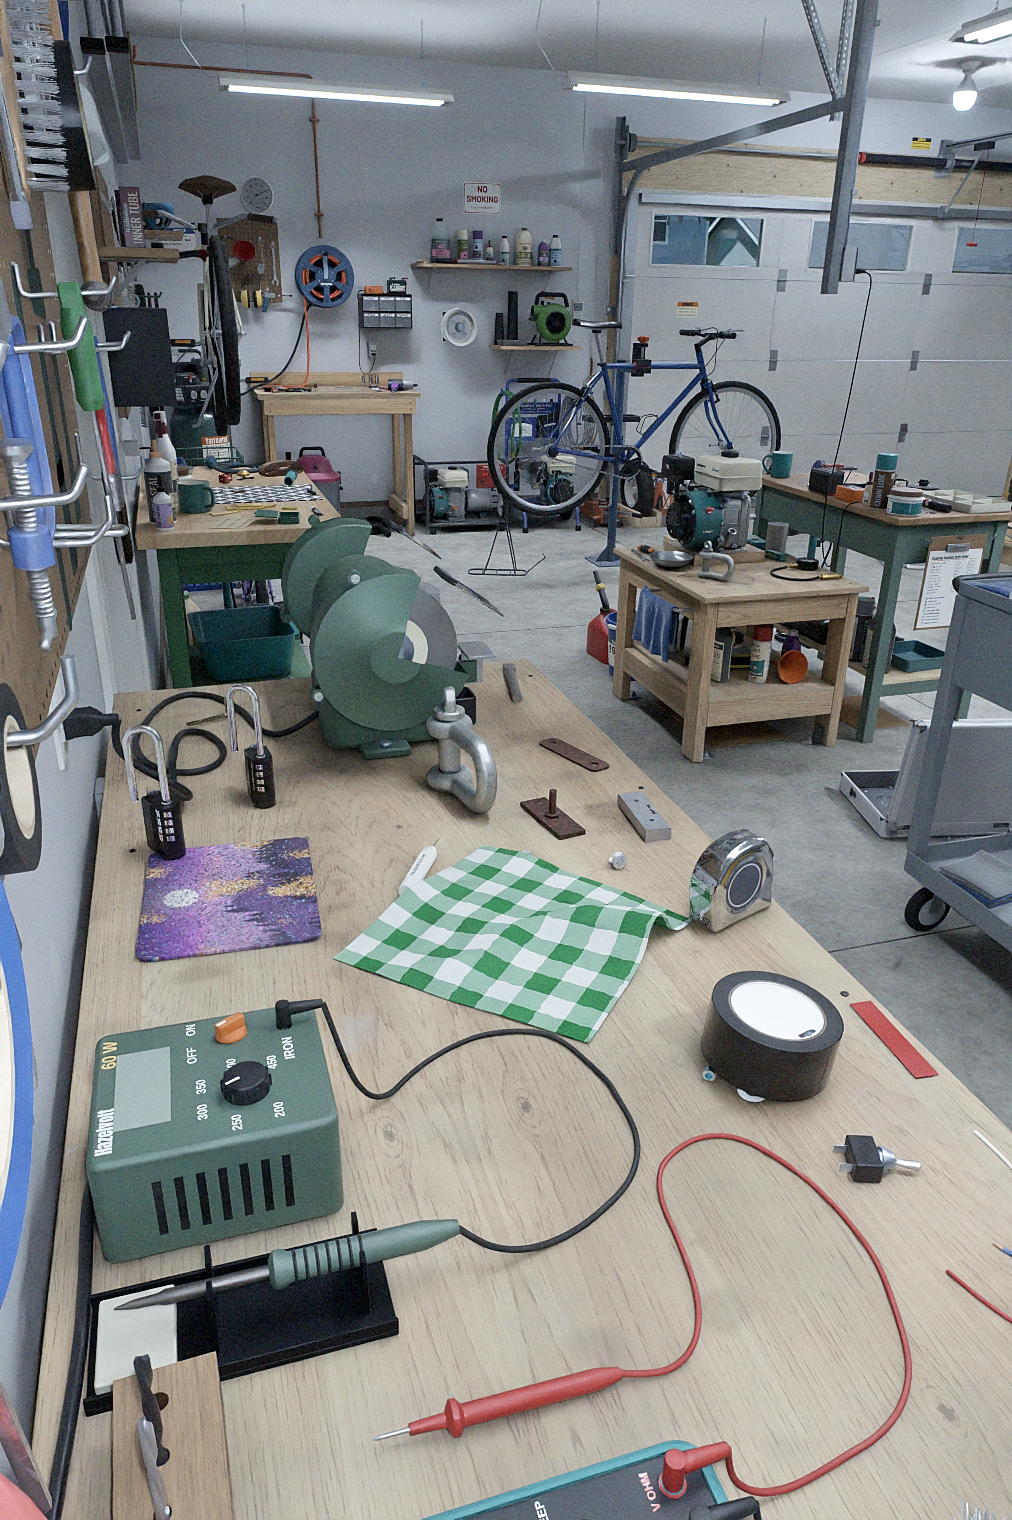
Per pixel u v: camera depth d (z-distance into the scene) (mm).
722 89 5182
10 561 701
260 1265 593
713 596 3247
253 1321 563
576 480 7540
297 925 920
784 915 956
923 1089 745
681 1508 446
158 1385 494
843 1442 512
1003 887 2413
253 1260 590
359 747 1284
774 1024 736
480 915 939
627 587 3848
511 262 6813
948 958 2465
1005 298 7932
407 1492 487
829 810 3183
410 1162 674
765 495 4120
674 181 6917
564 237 6850
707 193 6961
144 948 884
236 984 846
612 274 7036
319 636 1111
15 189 499
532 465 6822
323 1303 574
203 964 871
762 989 774
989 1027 2230
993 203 7653
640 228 6921
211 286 4062
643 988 850
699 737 3455
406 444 6589
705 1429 517
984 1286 595
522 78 6407
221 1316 565
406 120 6310
